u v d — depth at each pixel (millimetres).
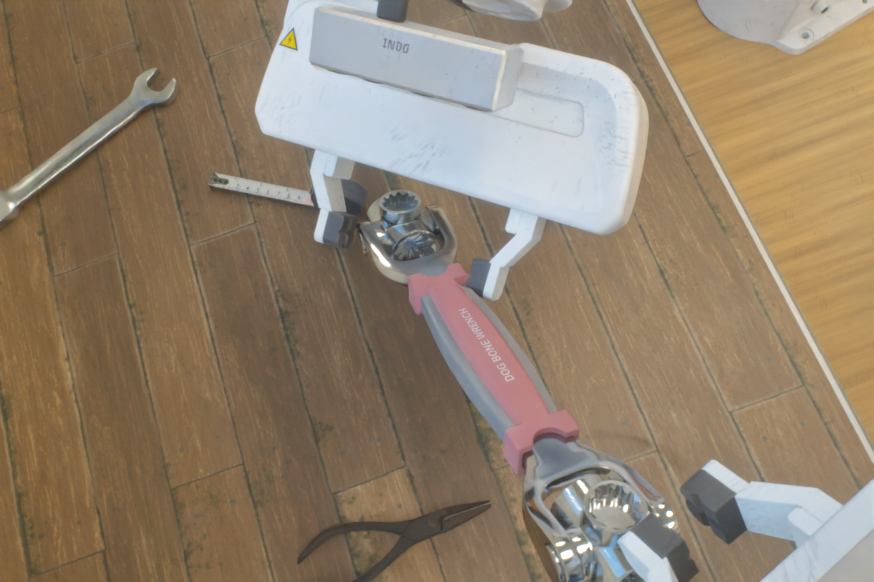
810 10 888
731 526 263
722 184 730
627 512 296
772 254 833
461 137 397
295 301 735
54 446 713
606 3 806
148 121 815
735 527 265
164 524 681
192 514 681
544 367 691
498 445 674
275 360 718
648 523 264
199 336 733
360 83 413
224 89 818
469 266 729
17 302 763
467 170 396
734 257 706
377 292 730
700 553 631
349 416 695
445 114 399
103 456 705
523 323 706
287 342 723
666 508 302
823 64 899
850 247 827
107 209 786
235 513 678
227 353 725
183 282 752
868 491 231
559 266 720
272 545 666
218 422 705
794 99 888
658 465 656
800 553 226
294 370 713
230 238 763
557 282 715
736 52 915
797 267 826
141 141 808
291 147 788
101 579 671
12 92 844
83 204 791
